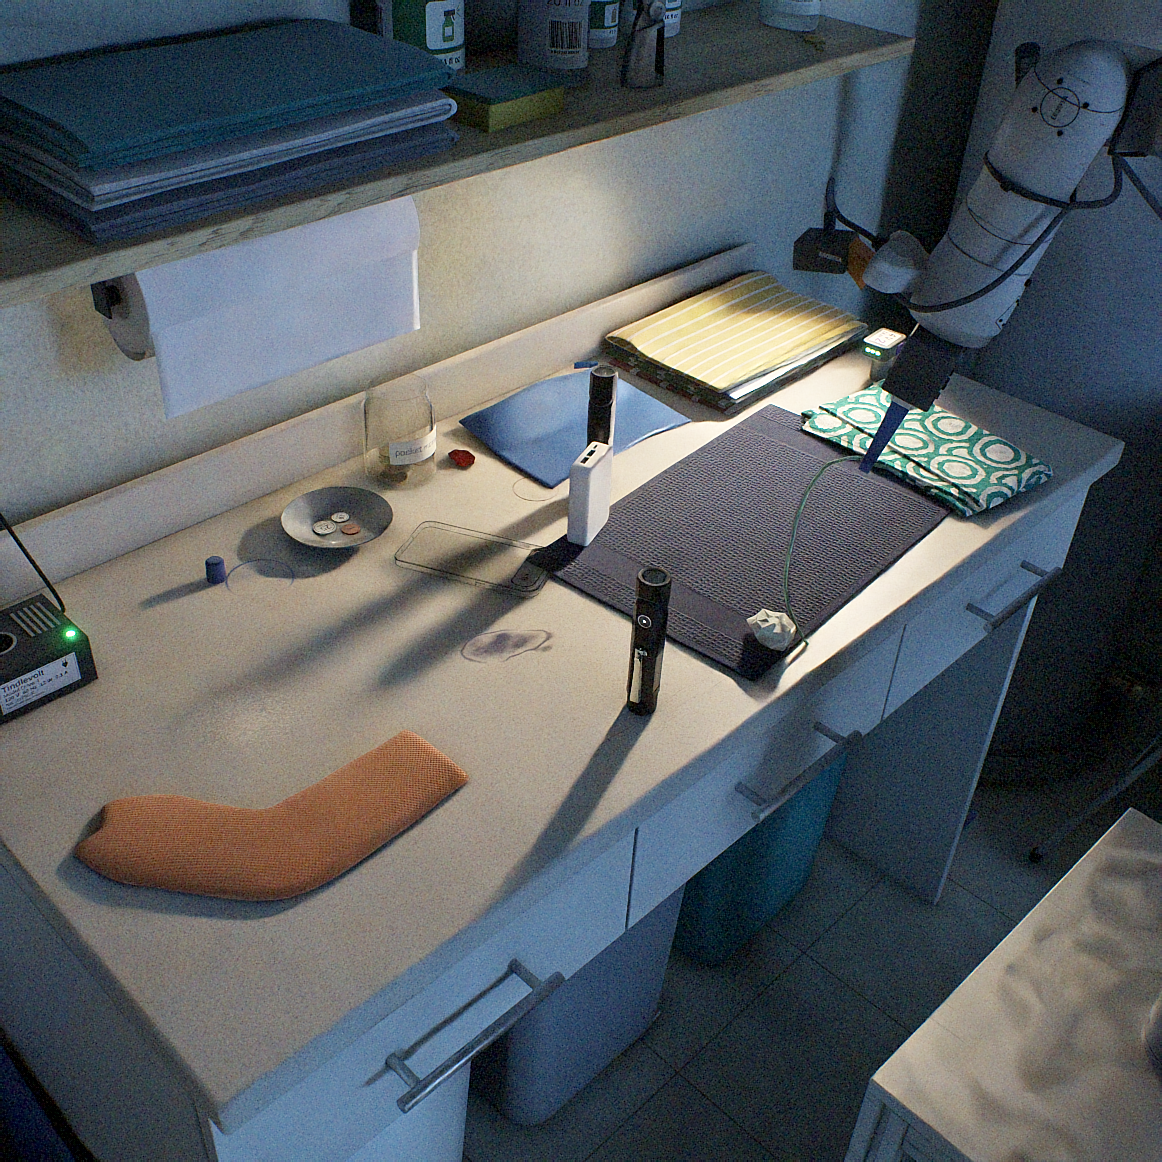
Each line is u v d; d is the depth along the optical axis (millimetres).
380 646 1183
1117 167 855
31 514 1225
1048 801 2313
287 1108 908
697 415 1565
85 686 1122
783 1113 1797
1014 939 1134
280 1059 838
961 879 2156
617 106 1227
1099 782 2358
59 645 1088
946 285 943
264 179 980
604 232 1638
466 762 1066
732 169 1772
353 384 1446
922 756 1986
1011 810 2291
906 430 1521
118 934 912
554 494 1406
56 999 1066
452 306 1503
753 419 1556
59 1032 1123
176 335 1046
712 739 1101
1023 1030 1059
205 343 1069
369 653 1174
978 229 917
